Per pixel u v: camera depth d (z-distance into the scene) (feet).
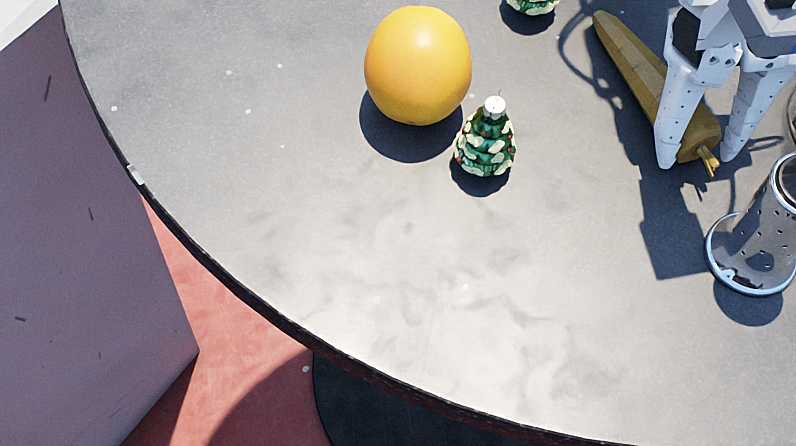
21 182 3.009
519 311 1.758
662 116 1.804
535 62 2.014
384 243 1.810
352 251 1.799
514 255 1.809
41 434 4.122
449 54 1.768
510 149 1.819
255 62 1.986
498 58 2.015
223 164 1.873
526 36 2.044
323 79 1.974
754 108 1.805
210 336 5.265
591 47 2.038
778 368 1.728
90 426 4.523
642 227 1.847
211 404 5.094
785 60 1.702
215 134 1.904
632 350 1.732
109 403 4.564
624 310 1.767
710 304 1.779
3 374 3.568
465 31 2.044
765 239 1.667
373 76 1.802
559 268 1.800
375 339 1.722
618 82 1.999
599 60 2.023
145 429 5.020
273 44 2.009
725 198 1.883
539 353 1.723
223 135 1.903
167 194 1.839
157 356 4.751
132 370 4.581
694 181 1.898
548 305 1.766
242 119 1.922
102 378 4.339
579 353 1.726
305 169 1.876
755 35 1.440
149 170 1.861
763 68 1.705
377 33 1.809
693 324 1.760
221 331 5.281
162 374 4.942
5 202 2.996
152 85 1.950
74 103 3.017
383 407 5.077
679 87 1.747
